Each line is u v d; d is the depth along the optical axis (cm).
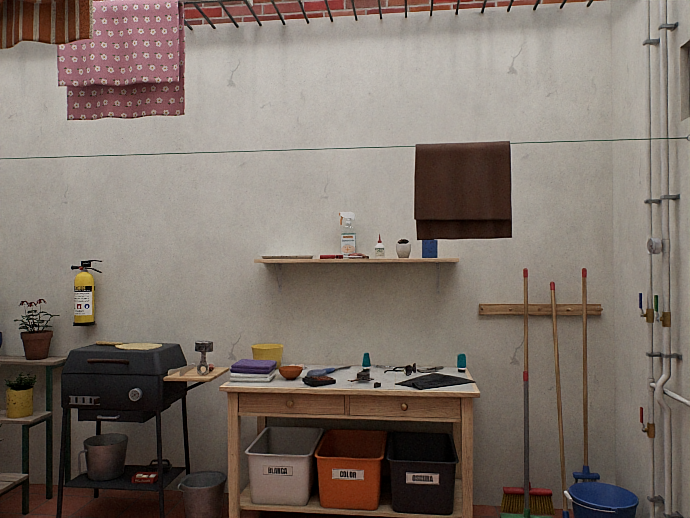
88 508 307.9
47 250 343.5
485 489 309.7
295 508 267.8
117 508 307.7
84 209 340.7
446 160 219.9
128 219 337.1
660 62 231.5
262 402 265.6
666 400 240.8
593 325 303.4
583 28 305.4
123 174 337.8
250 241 327.6
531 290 307.6
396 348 316.5
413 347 315.3
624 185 286.3
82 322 327.7
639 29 266.6
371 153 319.2
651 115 253.9
